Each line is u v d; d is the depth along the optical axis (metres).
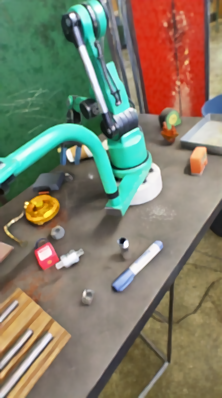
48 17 0.912
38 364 0.382
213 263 1.316
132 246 0.535
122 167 0.594
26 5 0.845
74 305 0.463
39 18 0.889
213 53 4.494
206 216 0.545
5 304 0.485
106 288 0.473
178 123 0.910
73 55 1.033
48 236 0.633
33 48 0.903
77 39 0.418
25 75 0.908
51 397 0.360
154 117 1.033
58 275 0.528
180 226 0.543
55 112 1.044
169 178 0.686
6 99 0.882
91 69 0.444
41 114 0.999
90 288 0.483
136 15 1.237
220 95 1.242
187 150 0.771
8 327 0.458
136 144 0.559
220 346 1.022
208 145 0.714
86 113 0.627
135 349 1.097
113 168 0.609
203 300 1.180
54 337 0.407
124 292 0.457
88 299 0.442
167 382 0.976
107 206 0.521
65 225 0.649
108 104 0.518
